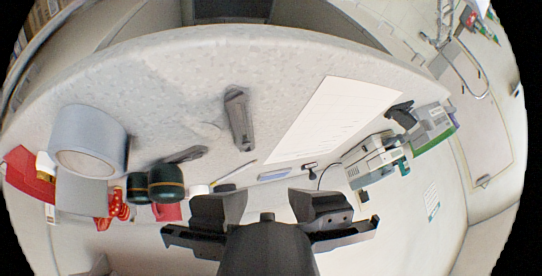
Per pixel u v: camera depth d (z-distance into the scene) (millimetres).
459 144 1121
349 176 532
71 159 103
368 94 210
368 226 95
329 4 399
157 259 439
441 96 307
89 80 76
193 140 212
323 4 423
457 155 1163
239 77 136
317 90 177
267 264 54
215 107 164
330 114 240
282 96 175
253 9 602
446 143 1289
